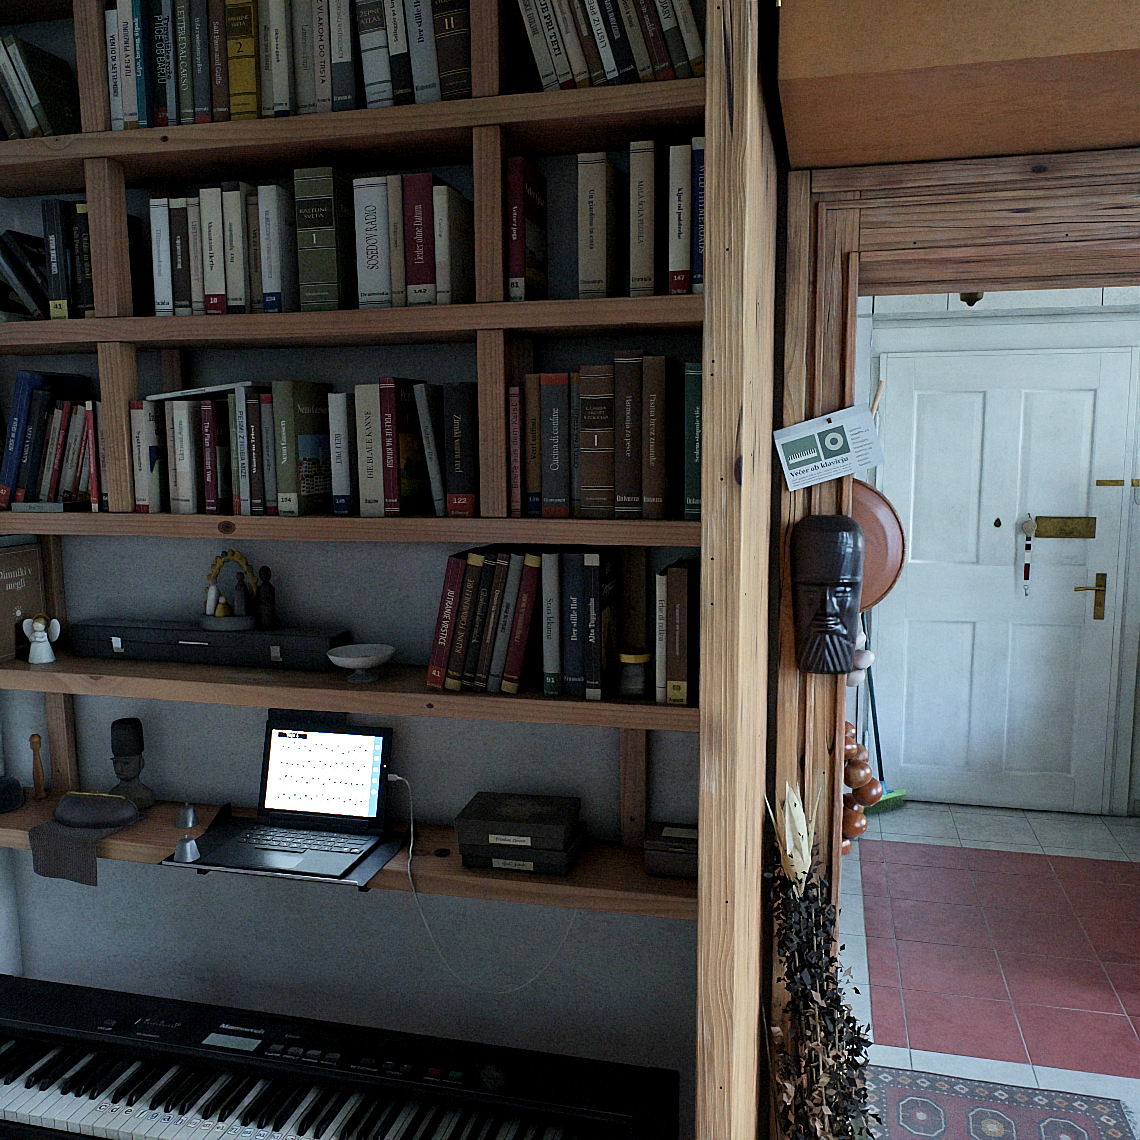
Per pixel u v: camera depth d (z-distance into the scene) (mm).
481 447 1553
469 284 1630
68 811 1856
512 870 1668
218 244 1627
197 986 2055
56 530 1753
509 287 1523
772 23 1365
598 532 1523
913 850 4357
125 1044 1736
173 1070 1717
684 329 1562
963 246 1509
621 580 1701
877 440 1567
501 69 1480
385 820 1812
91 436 1728
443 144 1581
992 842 4435
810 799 1677
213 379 1864
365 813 1815
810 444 1592
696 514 1499
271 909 1988
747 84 1032
